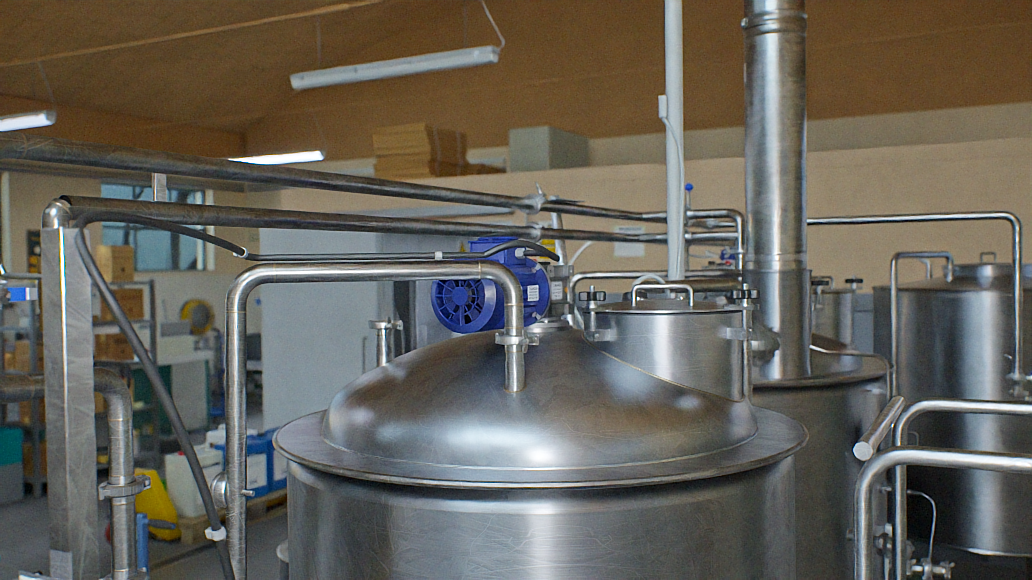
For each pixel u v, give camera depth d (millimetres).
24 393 1315
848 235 5610
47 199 10656
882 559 3233
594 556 1607
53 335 1094
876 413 3171
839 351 3048
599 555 1609
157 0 9621
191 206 1591
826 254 5675
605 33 10715
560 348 1951
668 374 1883
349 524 1736
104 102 11161
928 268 4744
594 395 1774
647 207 6213
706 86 10172
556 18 11004
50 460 1104
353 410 1910
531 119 11205
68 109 10857
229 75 11741
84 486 1109
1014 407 1867
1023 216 5167
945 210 5353
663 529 1638
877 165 5520
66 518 1093
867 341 5578
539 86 11139
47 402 1103
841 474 3044
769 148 3027
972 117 8944
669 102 2646
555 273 2142
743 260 3362
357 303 7273
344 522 1746
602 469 1668
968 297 4191
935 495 4318
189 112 12212
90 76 10554
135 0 9494
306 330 7528
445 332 8574
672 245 2654
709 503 1682
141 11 9728
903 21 9207
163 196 1551
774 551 1823
